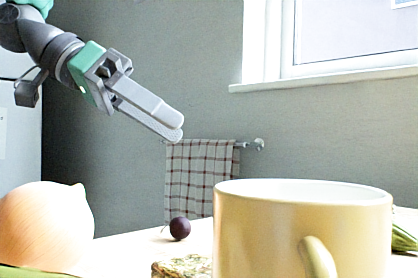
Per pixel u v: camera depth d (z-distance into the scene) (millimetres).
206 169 1206
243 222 167
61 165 2061
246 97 1187
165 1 1461
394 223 425
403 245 411
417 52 984
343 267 157
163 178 1469
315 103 1025
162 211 1472
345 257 157
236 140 1144
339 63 1129
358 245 159
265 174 1136
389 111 895
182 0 1394
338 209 156
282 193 235
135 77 1597
